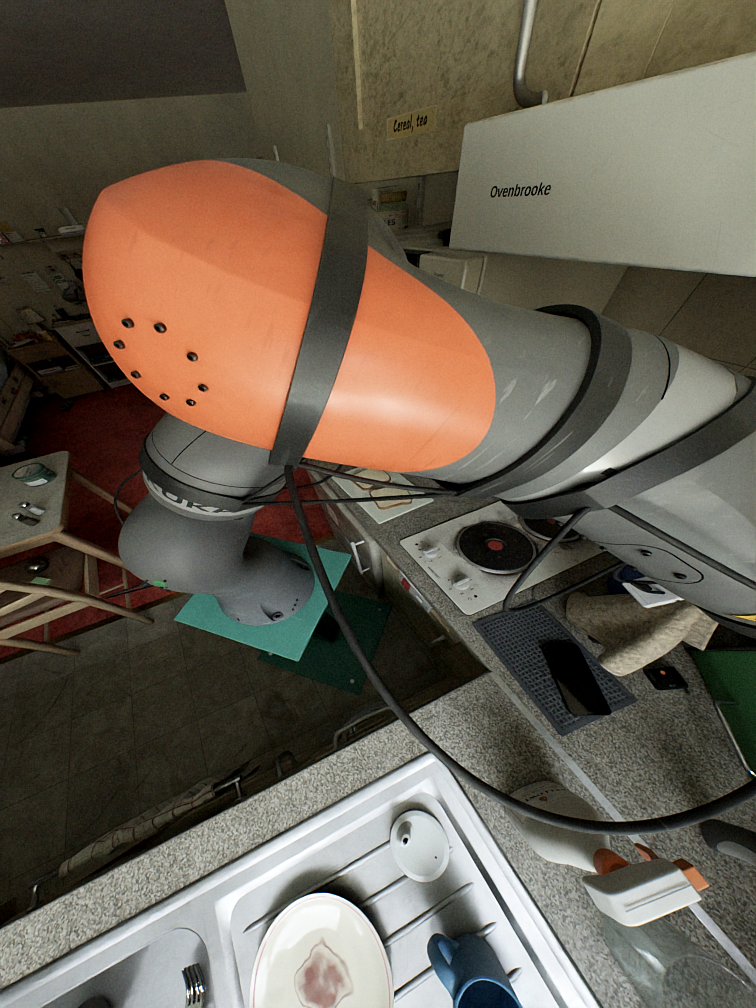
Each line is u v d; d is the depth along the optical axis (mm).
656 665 607
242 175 103
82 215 2895
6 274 2999
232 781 696
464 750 545
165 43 1725
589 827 119
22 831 1113
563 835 374
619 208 232
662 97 191
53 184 2698
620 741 534
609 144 219
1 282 2969
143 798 1145
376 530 904
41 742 1298
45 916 458
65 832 1100
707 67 174
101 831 1094
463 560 802
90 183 2770
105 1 1321
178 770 1192
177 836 504
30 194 2692
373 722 906
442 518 912
